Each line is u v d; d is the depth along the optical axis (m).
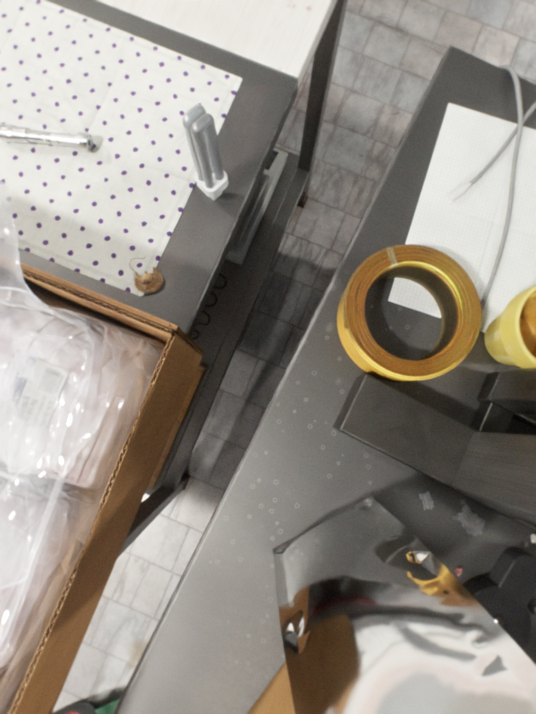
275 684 0.460
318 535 0.440
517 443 0.378
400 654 0.258
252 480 0.503
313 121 1.009
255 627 0.484
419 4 1.527
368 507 0.478
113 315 0.412
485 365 0.521
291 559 0.434
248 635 0.483
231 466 1.335
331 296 0.530
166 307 0.527
